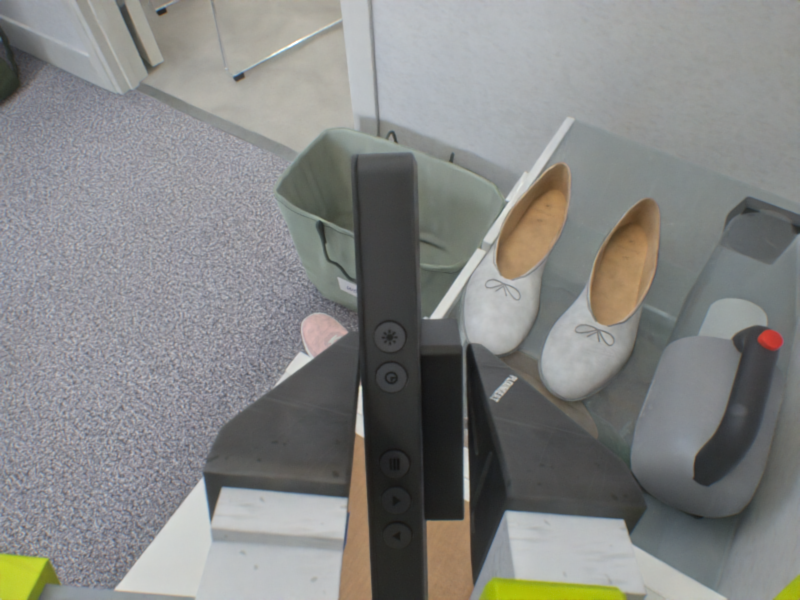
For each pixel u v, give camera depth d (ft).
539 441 0.388
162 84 5.725
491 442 0.392
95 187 4.997
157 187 4.976
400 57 3.365
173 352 4.115
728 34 2.312
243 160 5.123
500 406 0.424
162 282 4.441
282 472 0.332
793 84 2.316
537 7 2.676
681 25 2.386
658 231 2.047
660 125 2.783
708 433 1.458
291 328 4.196
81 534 3.464
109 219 4.797
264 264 4.508
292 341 4.139
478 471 0.422
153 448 3.742
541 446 0.383
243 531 0.314
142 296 4.377
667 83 2.607
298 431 0.367
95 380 4.011
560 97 2.976
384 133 3.957
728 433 1.336
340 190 4.167
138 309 4.315
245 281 4.427
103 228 4.746
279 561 0.316
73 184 5.023
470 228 3.876
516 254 2.159
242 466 0.332
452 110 3.456
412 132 3.795
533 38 2.807
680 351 1.664
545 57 2.849
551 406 0.433
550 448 0.382
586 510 0.343
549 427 0.405
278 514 0.324
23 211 4.871
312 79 5.701
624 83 2.723
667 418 1.533
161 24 6.282
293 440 0.357
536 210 2.262
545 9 2.662
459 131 3.555
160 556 1.134
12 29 5.845
